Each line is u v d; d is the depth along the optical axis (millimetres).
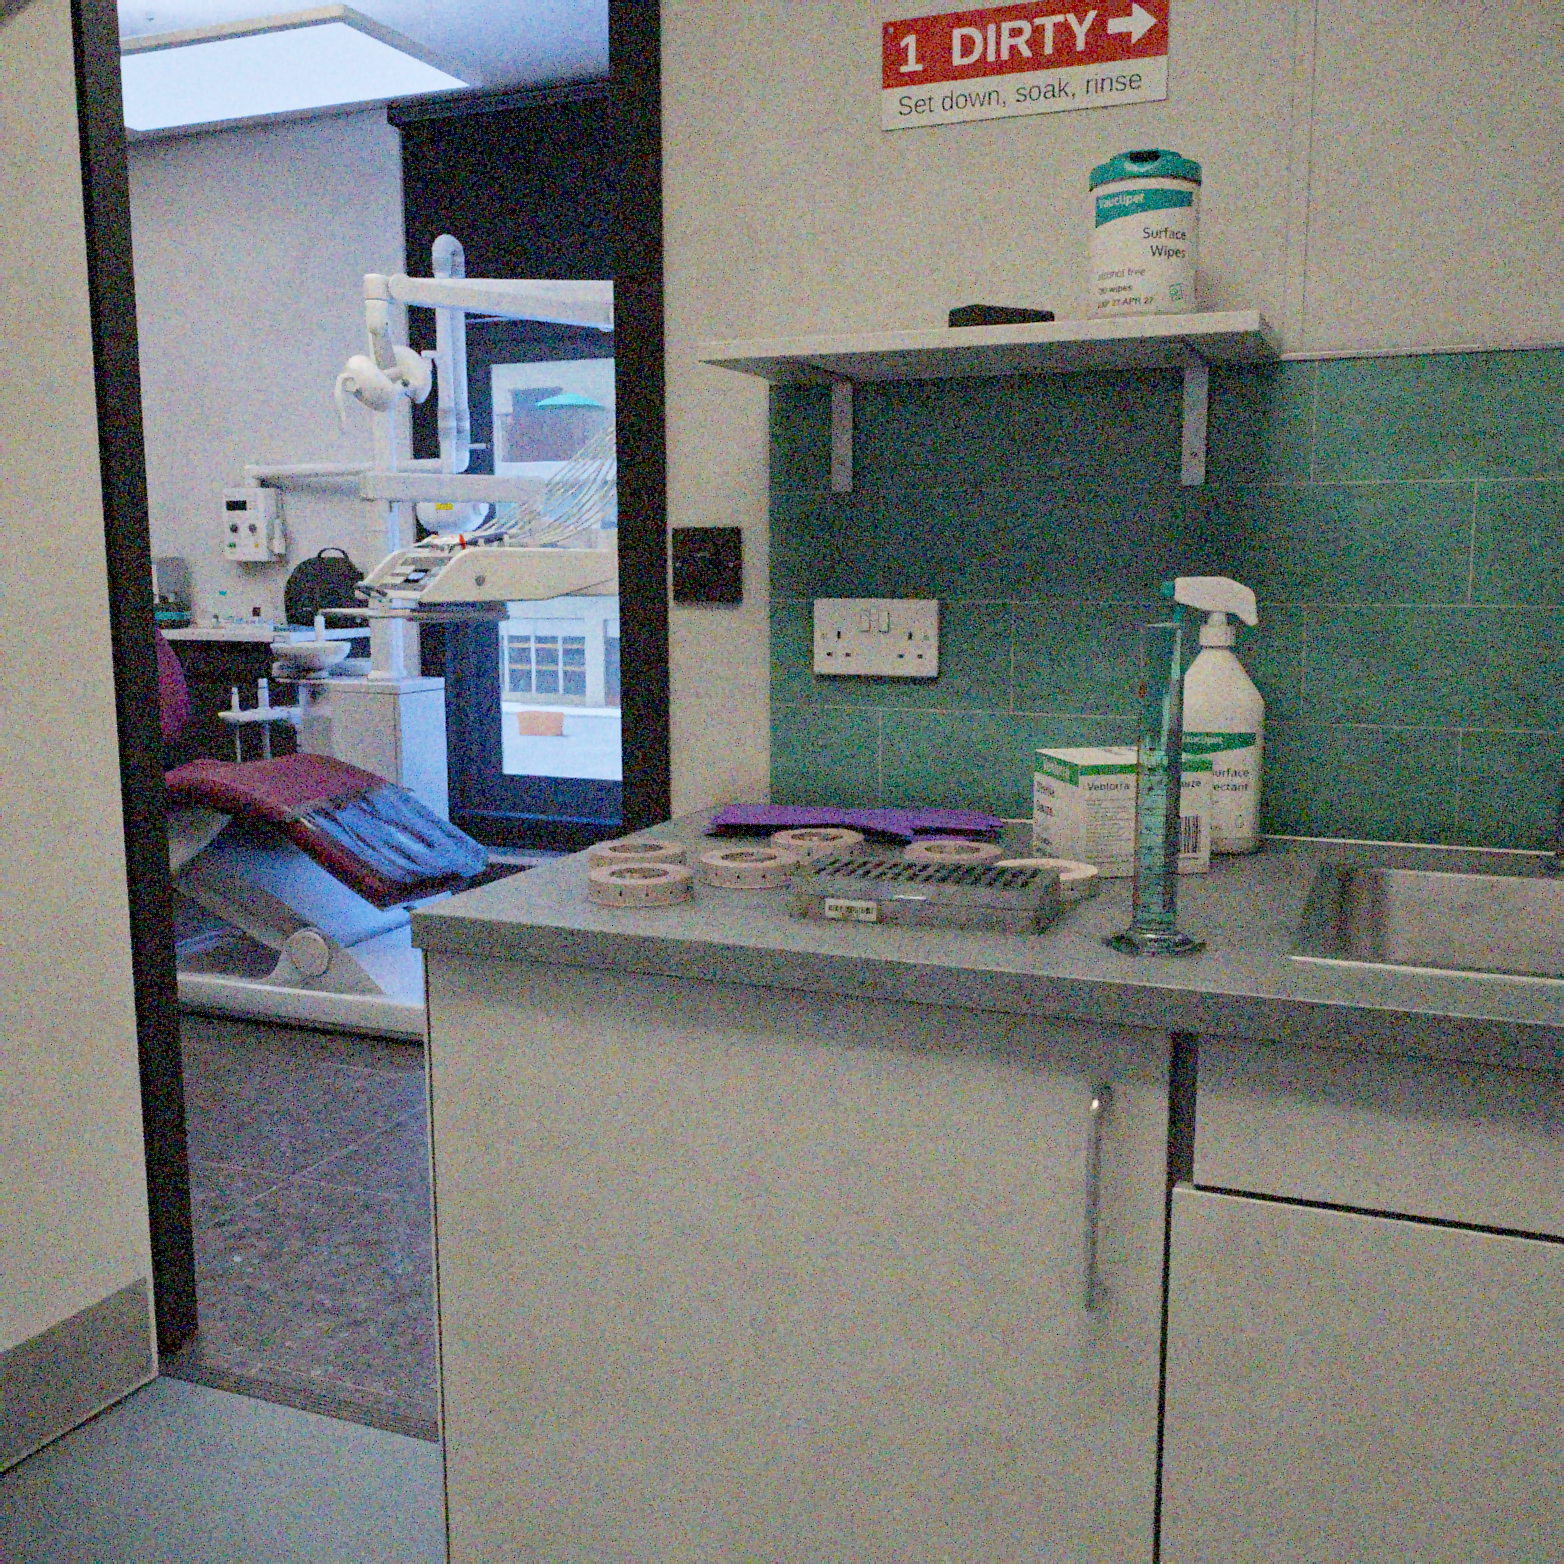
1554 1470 1034
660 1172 1264
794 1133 1213
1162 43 1562
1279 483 1571
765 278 1753
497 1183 1327
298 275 5730
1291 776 1605
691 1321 1272
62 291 2067
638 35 1759
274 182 5715
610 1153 1280
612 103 1782
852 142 1695
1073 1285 1144
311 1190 3030
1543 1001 1027
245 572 6004
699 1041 1234
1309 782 1599
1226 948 1168
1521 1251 1023
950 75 1644
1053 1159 1136
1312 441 1554
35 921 2085
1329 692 1580
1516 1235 1028
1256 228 1554
